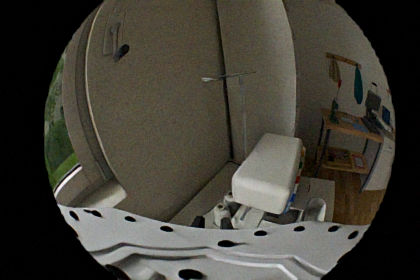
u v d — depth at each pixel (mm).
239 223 386
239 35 549
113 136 320
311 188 554
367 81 779
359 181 1060
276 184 283
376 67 461
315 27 965
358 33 416
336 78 1107
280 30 439
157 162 471
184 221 502
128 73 321
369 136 697
